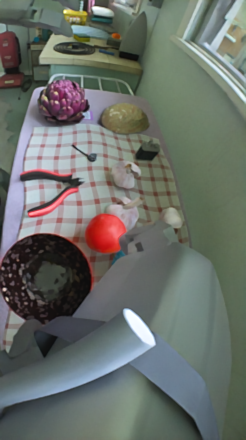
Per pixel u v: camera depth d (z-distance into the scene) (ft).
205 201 1.025
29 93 5.694
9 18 0.441
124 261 0.174
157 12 1.248
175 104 1.347
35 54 4.753
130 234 0.356
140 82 2.090
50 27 0.554
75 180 0.993
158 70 1.562
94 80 2.104
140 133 1.295
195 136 1.122
